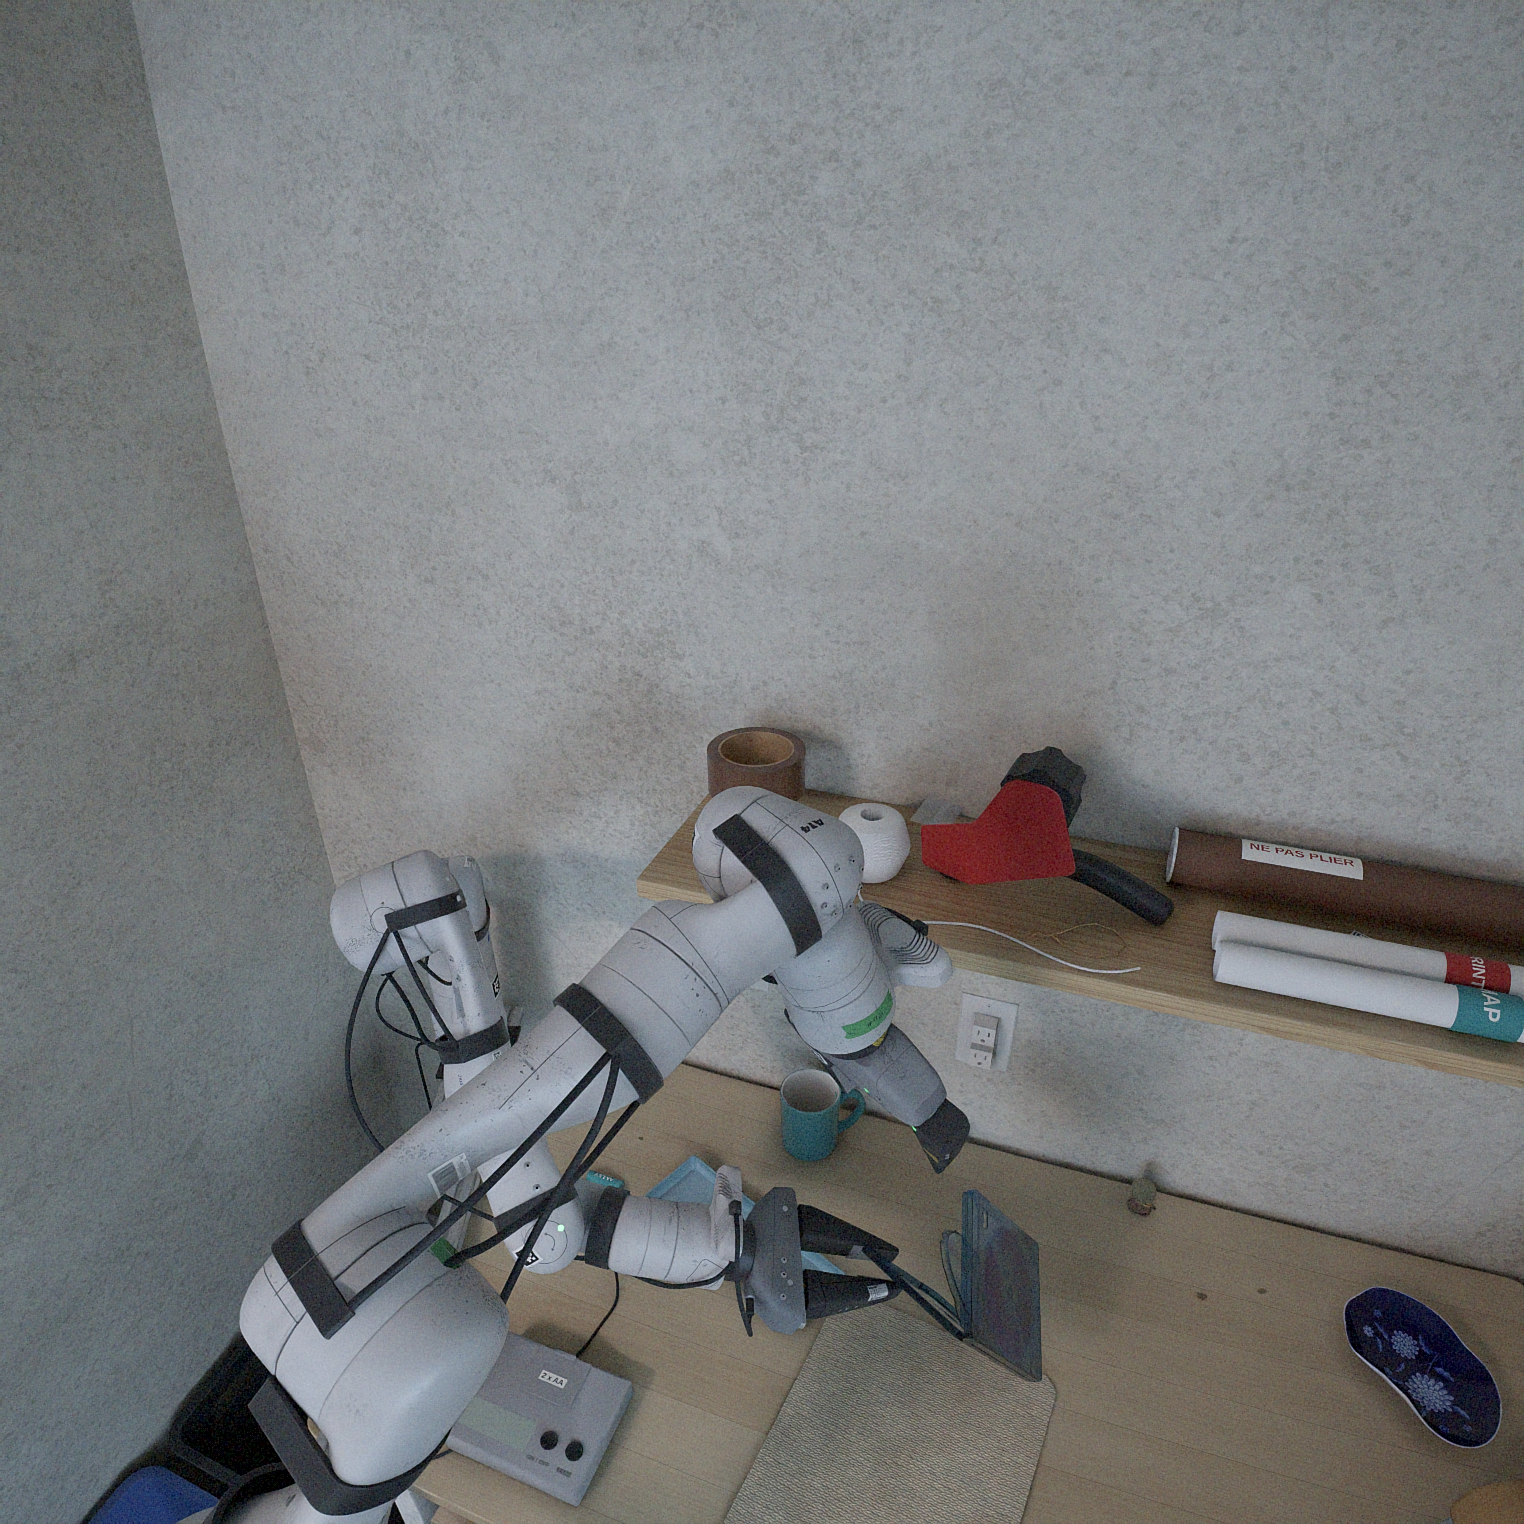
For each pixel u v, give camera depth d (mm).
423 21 921
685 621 1126
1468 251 722
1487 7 651
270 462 1237
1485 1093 1033
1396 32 677
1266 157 743
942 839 978
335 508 1233
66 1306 1208
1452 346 754
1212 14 713
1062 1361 1049
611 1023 491
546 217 970
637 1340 1078
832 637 1069
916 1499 926
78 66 978
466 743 1335
